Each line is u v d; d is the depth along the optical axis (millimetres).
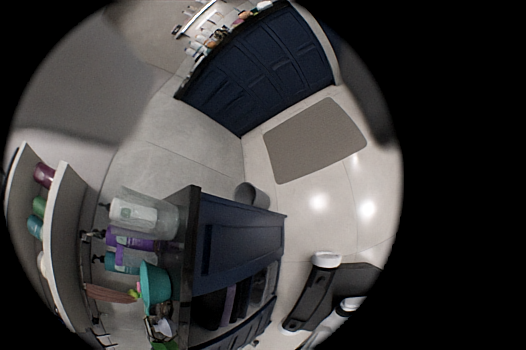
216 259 247
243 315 250
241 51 438
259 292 473
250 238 356
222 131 1146
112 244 292
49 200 119
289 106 800
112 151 492
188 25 405
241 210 355
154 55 747
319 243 395
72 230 234
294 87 572
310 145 608
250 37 308
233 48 427
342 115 326
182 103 921
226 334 156
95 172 413
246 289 313
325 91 422
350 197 290
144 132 628
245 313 259
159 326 124
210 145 954
